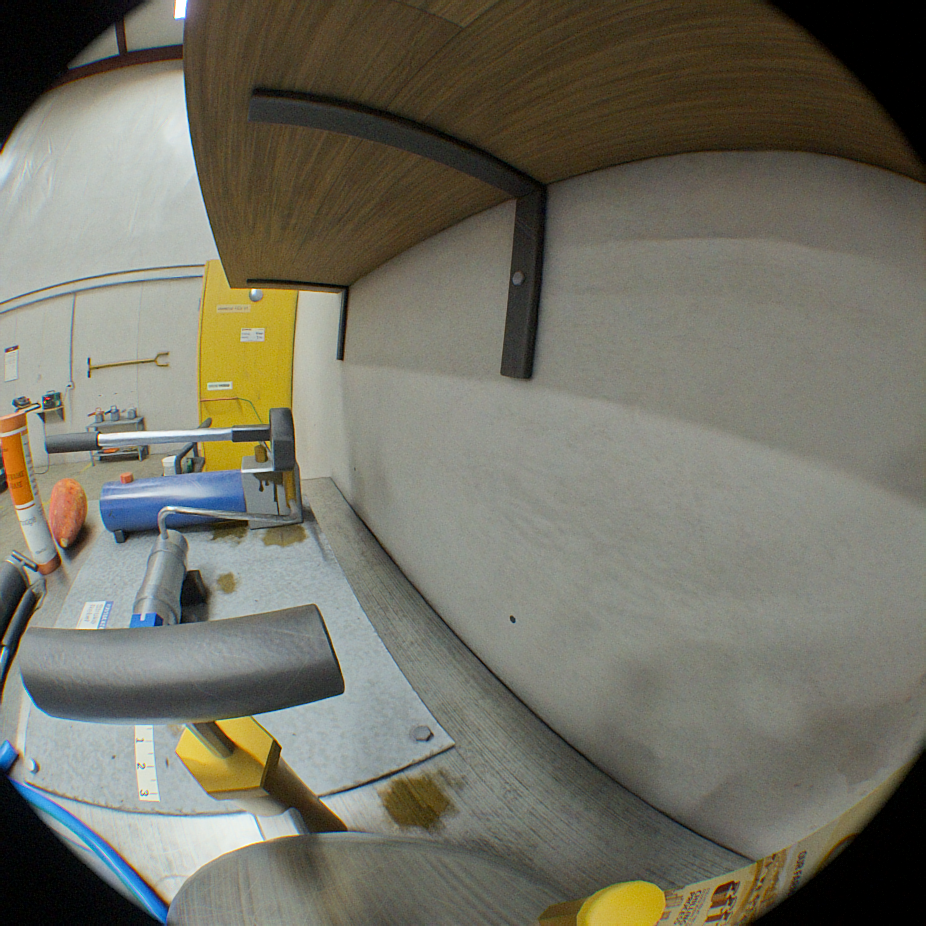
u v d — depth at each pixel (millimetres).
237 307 1094
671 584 138
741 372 104
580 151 122
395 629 315
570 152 125
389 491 434
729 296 101
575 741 185
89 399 2217
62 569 197
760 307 89
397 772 159
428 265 310
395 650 286
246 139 99
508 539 245
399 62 64
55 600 149
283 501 460
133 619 145
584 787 143
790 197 55
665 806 103
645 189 119
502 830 114
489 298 239
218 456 1223
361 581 387
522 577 235
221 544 385
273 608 298
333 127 103
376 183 184
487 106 96
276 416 342
